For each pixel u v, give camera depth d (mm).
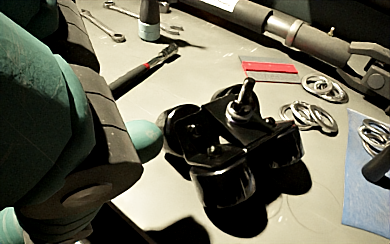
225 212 221
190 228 207
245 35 503
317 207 236
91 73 57
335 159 286
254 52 453
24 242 80
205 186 190
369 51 357
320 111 341
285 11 647
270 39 507
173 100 324
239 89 265
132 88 330
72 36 60
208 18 544
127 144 52
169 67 379
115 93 312
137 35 442
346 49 382
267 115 327
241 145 213
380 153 249
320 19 602
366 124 325
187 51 422
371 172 259
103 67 357
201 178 190
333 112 353
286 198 240
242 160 192
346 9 549
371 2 521
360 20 542
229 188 185
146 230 200
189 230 205
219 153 204
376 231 222
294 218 225
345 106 370
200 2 496
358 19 544
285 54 466
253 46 471
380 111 376
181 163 253
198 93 342
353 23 556
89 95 52
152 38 425
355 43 384
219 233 207
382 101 400
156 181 235
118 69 358
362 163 286
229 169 184
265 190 243
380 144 296
